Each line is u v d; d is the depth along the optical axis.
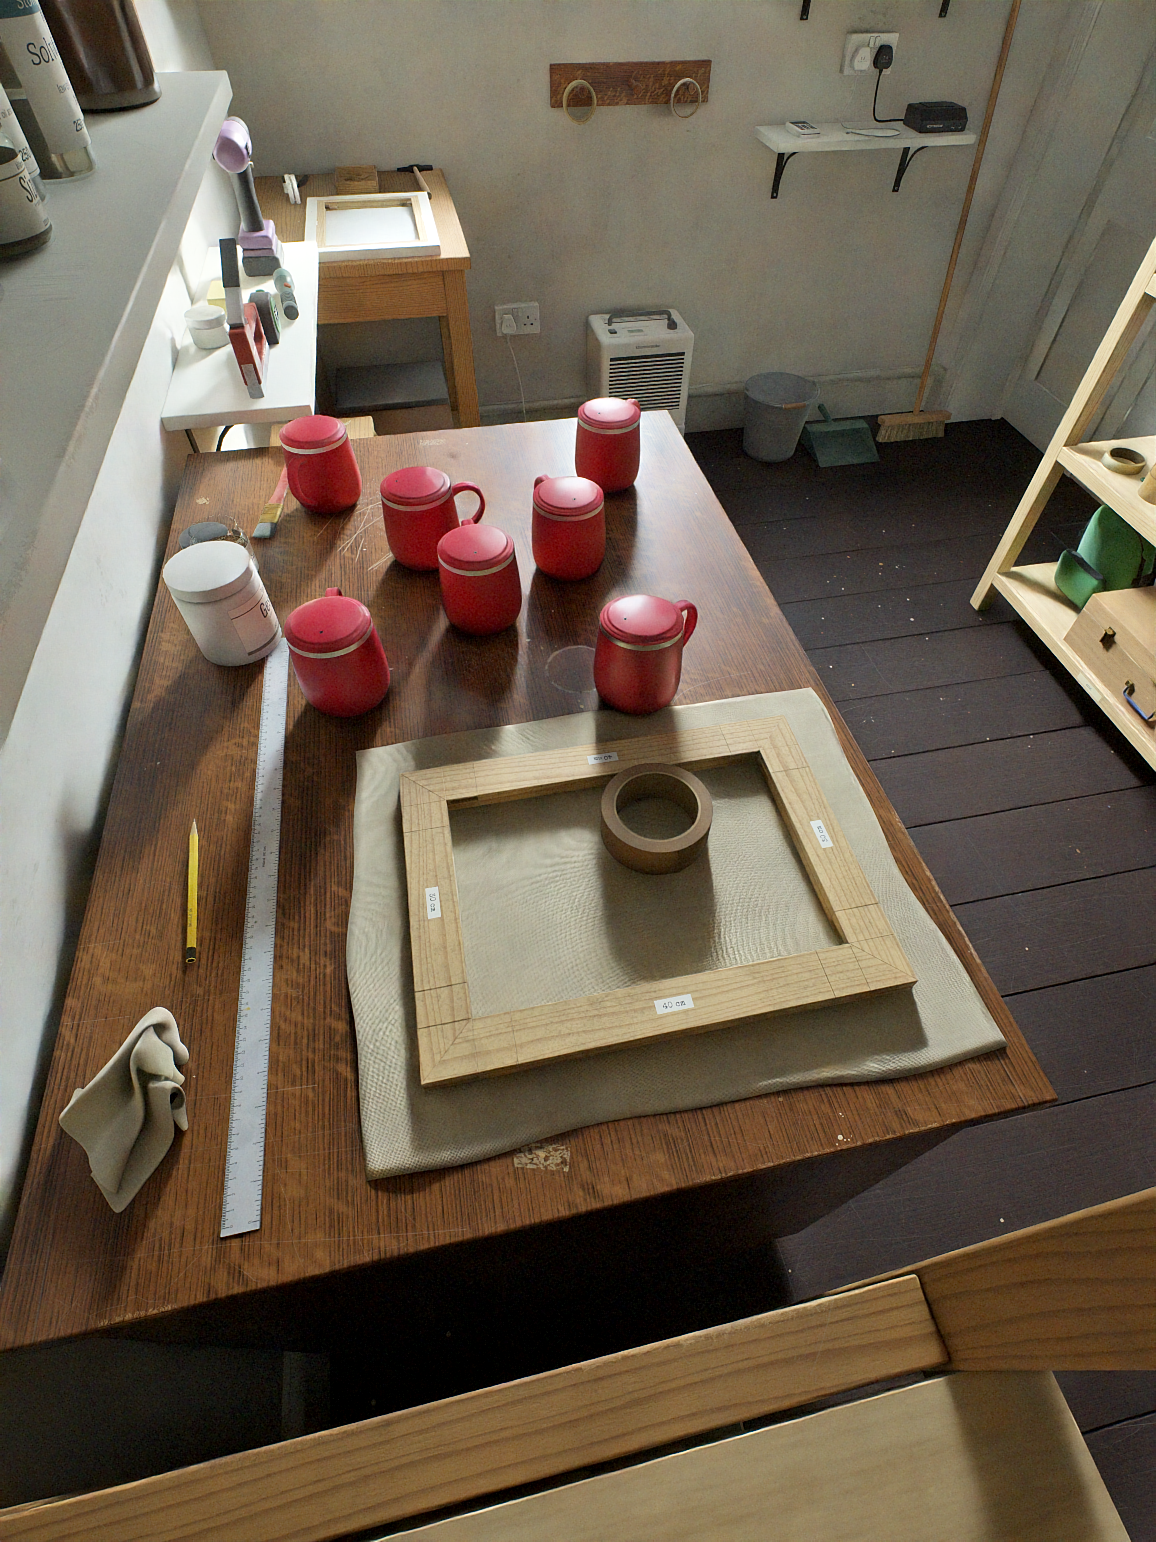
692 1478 0.329
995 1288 0.311
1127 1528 1.059
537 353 2.631
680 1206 0.691
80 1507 0.322
